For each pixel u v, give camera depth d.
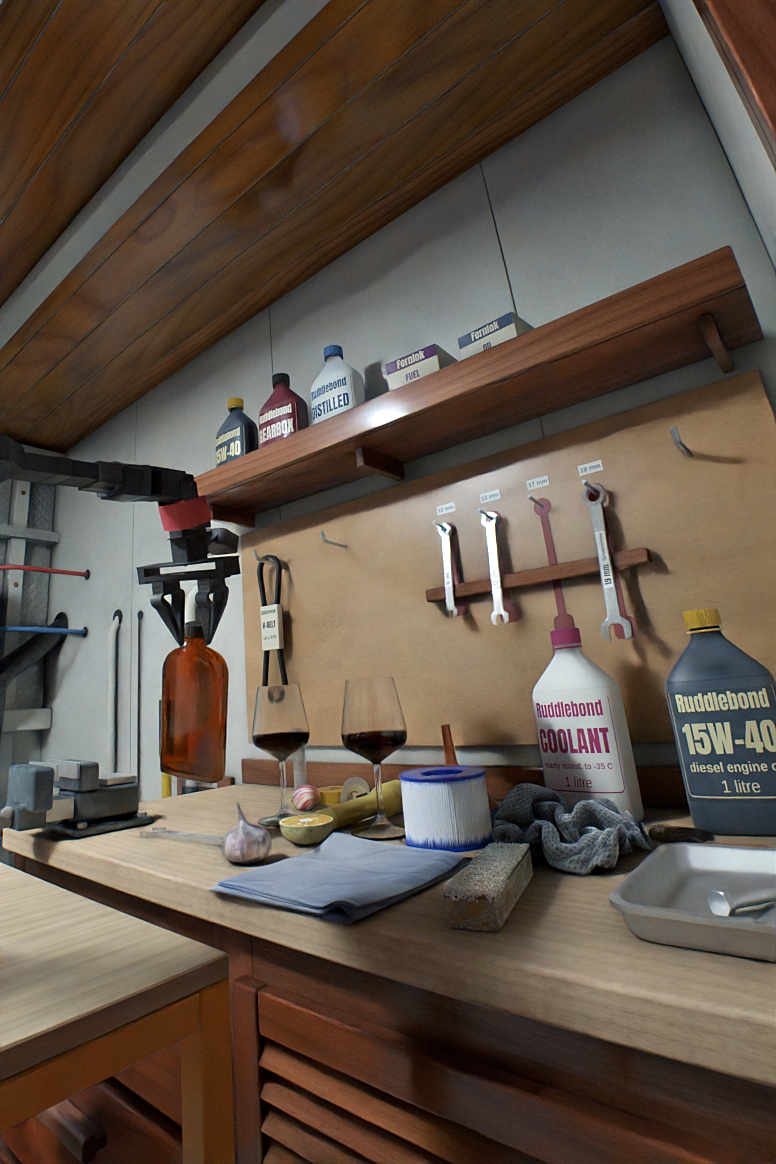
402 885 0.540
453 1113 0.392
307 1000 0.506
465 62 1.013
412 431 1.044
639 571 0.851
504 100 1.088
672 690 0.683
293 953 0.535
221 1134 0.370
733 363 0.808
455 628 1.035
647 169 0.970
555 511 0.956
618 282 0.970
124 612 1.788
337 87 1.038
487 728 0.957
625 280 0.963
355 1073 0.447
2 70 0.943
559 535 0.944
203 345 1.743
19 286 1.412
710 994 0.325
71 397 1.931
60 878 0.829
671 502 0.840
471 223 1.202
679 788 0.755
